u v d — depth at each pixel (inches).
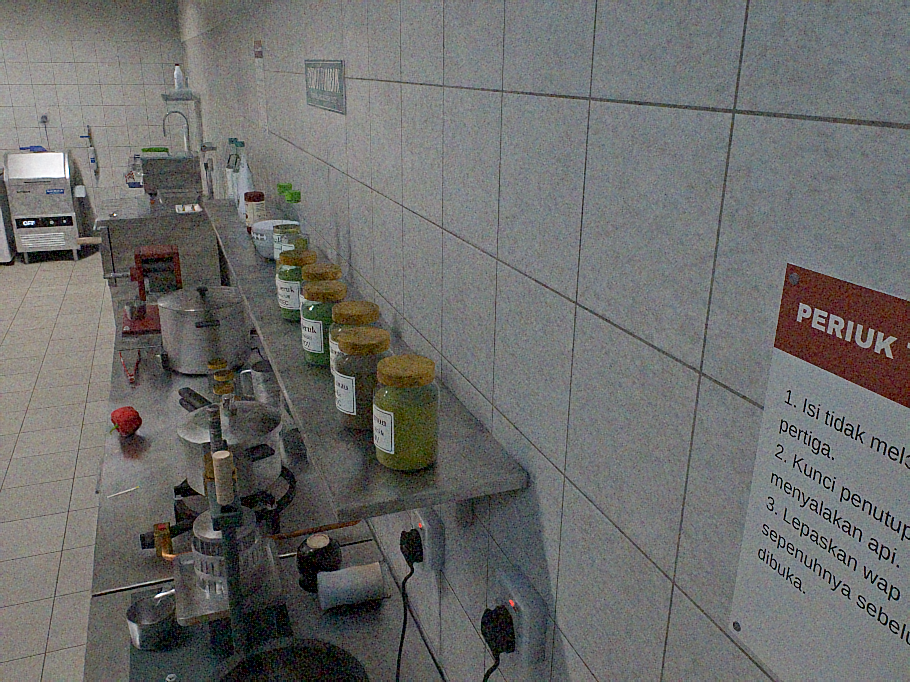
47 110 296.21
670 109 24.16
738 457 22.98
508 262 36.85
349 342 39.82
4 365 192.82
